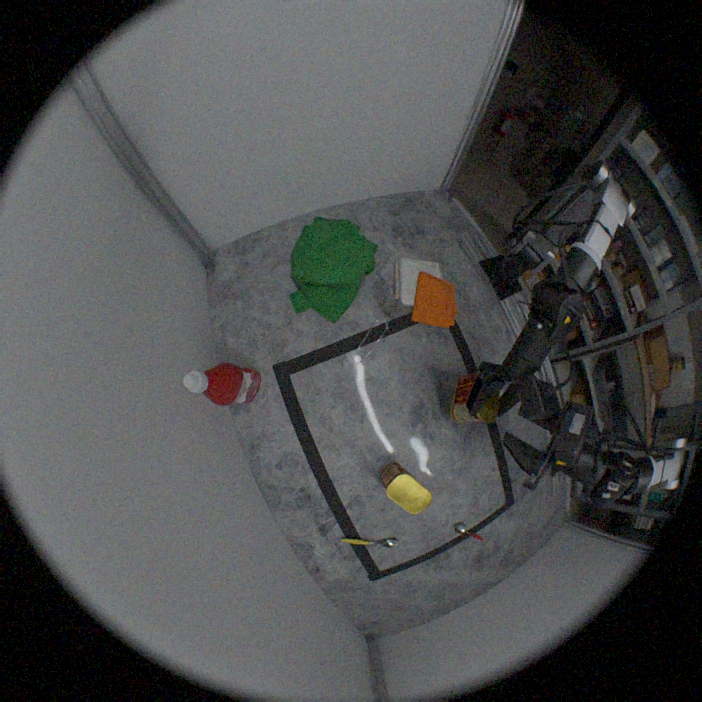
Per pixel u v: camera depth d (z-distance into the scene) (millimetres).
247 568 179
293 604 177
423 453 406
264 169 380
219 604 82
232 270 520
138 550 61
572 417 141
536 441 398
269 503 367
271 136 307
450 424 423
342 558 325
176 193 315
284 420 423
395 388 445
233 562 167
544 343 204
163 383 243
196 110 176
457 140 415
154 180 241
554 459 162
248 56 119
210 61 97
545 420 210
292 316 486
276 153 353
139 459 140
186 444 239
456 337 478
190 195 342
